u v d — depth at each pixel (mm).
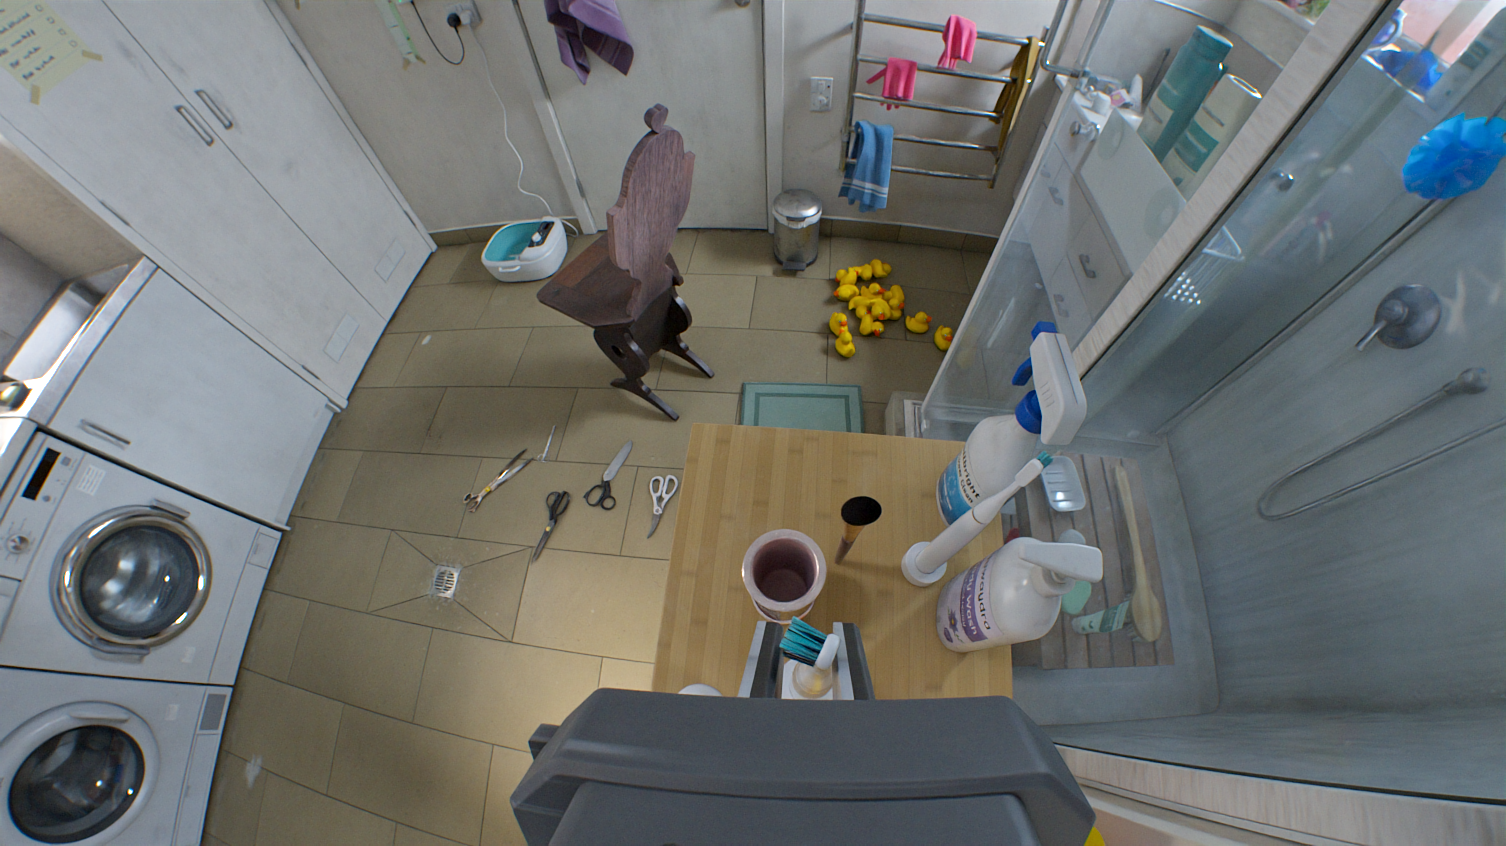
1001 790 68
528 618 1266
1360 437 673
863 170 1459
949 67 1136
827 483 567
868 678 119
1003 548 371
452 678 1187
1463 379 463
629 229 840
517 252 1863
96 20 445
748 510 552
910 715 86
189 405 943
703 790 71
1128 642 766
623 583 1314
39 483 572
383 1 944
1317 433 800
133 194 671
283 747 1060
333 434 1520
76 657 643
